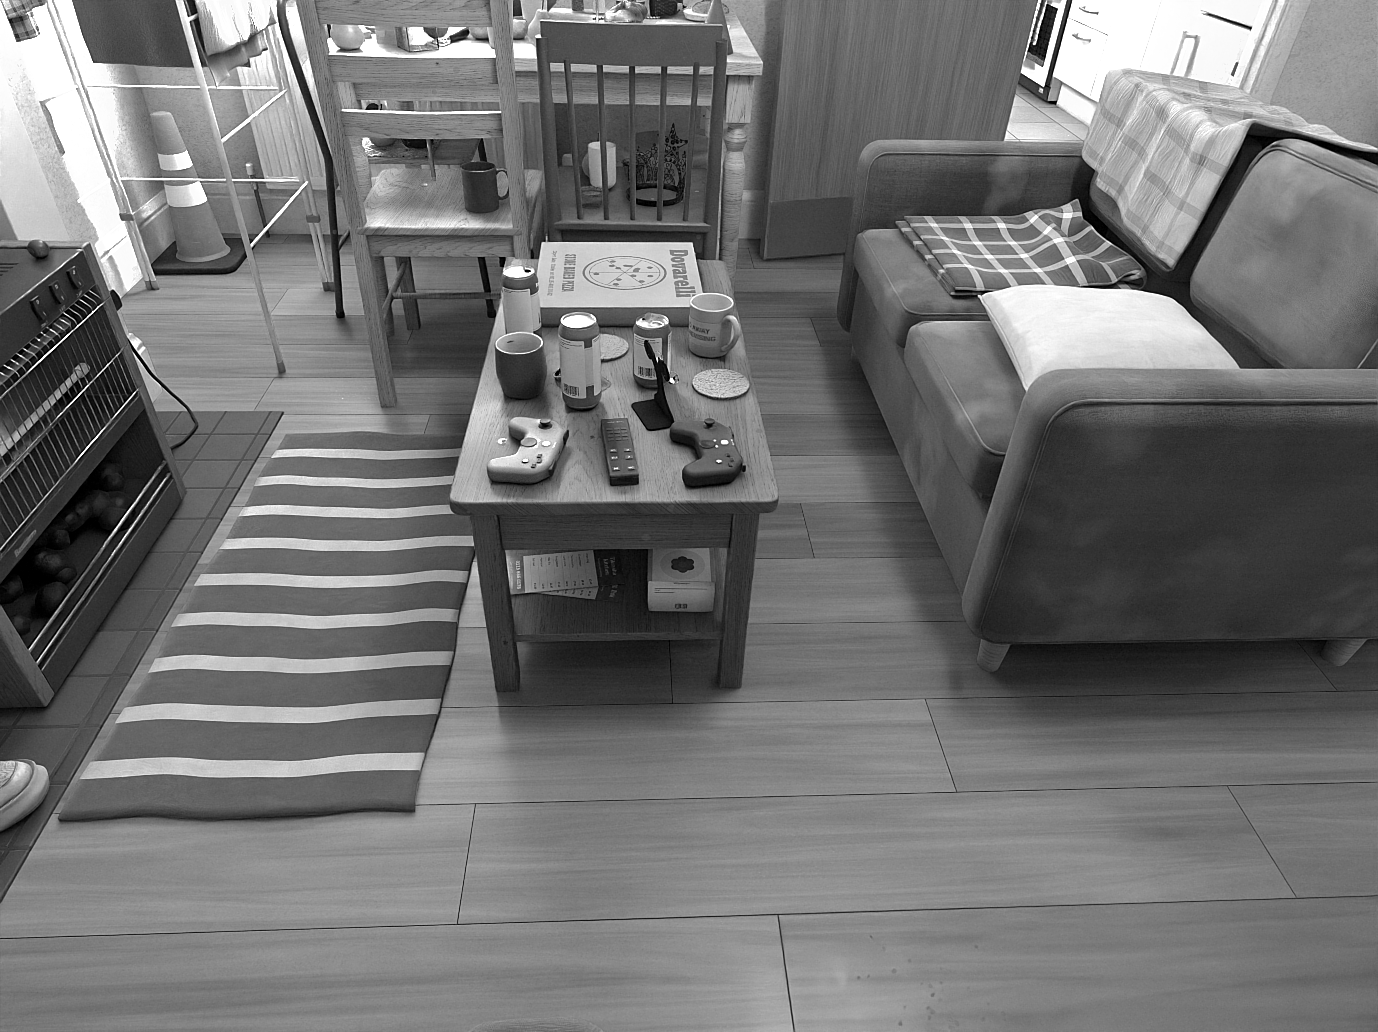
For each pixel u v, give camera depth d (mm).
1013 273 1918
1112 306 1572
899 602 1751
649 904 1248
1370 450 1280
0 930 1195
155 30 2336
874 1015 1139
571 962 1182
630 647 1635
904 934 1224
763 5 2825
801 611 1723
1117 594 1444
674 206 2189
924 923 1237
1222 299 1638
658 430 1427
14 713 1472
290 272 2919
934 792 1406
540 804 1370
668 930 1220
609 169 2233
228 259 2935
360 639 1625
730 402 1502
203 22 1939
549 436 1355
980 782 1424
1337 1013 1157
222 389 2321
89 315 1567
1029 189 2200
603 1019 1127
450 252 2084
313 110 2326
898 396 1977
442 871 1279
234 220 3145
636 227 2097
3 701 1454
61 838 1303
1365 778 1450
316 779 1382
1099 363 1453
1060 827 1363
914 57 2807
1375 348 1360
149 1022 1109
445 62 1798
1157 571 1417
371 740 1445
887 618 1714
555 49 1826
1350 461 1291
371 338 2171
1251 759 1474
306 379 2373
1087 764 1457
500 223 2065
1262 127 1639
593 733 1479
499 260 2995
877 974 1180
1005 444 1448
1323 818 1388
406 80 1810
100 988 1140
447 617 1669
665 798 1384
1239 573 1425
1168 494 1314
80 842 1299
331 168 2418
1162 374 1265
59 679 1500
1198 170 1707
